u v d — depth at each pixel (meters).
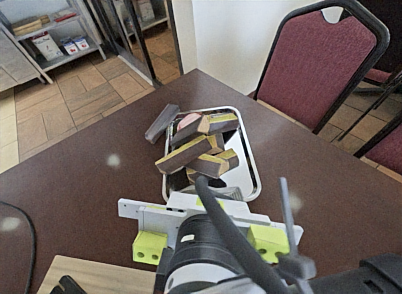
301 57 0.706
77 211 0.463
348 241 0.341
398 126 0.583
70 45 2.490
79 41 2.522
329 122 1.425
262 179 0.441
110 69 2.553
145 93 2.057
